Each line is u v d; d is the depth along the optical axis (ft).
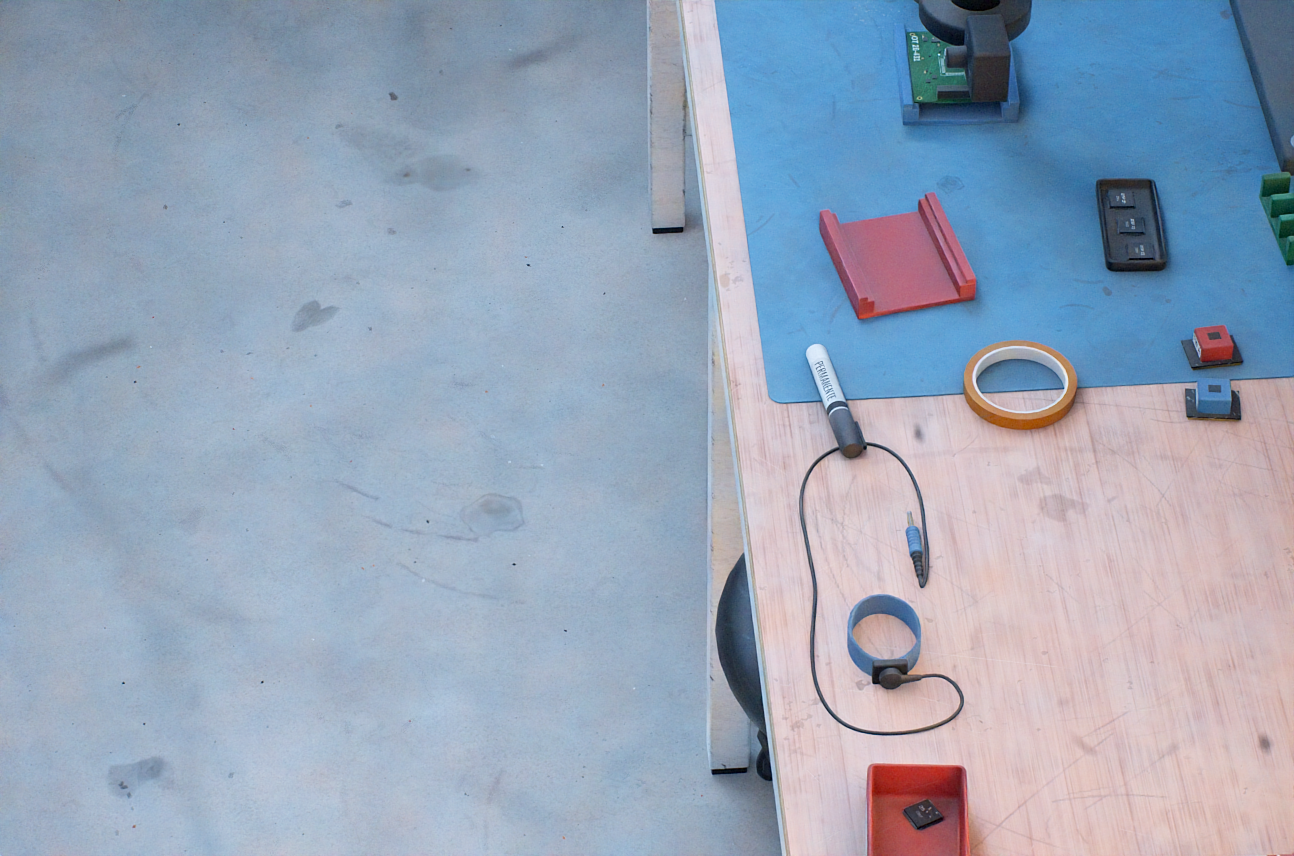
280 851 12.137
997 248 10.343
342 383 13.784
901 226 10.388
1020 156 10.638
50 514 13.285
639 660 12.752
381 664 12.744
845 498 9.629
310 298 14.133
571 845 12.150
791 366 9.991
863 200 10.498
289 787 12.339
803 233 10.394
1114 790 8.896
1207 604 9.345
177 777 12.373
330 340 13.958
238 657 12.771
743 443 9.781
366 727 12.532
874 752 8.988
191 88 15.079
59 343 13.953
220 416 13.656
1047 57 10.974
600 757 12.430
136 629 12.870
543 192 14.588
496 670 12.721
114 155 14.767
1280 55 10.869
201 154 14.769
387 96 15.035
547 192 14.588
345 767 12.402
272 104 15.000
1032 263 10.296
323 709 12.593
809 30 11.075
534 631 12.855
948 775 8.819
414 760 12.423
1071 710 9.085
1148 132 10.715
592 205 14.528
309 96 15.037
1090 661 9.204
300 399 13.721
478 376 13.809
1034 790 8.897
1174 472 9.694
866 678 9.165
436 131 14.869
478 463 13.468
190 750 12.460
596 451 13.512
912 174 10.581
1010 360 10.005
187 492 13.365
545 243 14.363
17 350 13.925
